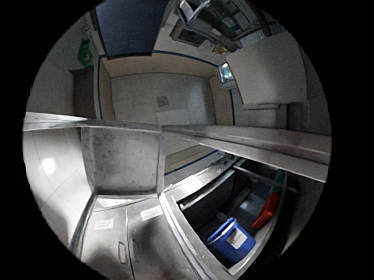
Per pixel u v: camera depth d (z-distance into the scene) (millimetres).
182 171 1820
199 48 1290
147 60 1510
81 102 460
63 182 206
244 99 788
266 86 474
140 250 177
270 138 57
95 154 327
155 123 2480
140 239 239
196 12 254
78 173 384
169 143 2778
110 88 1690
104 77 1213
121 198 379
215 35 545
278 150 51
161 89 2380
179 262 130
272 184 368
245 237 187
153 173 493
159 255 164
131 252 156
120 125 345
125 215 383
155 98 2353
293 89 242
